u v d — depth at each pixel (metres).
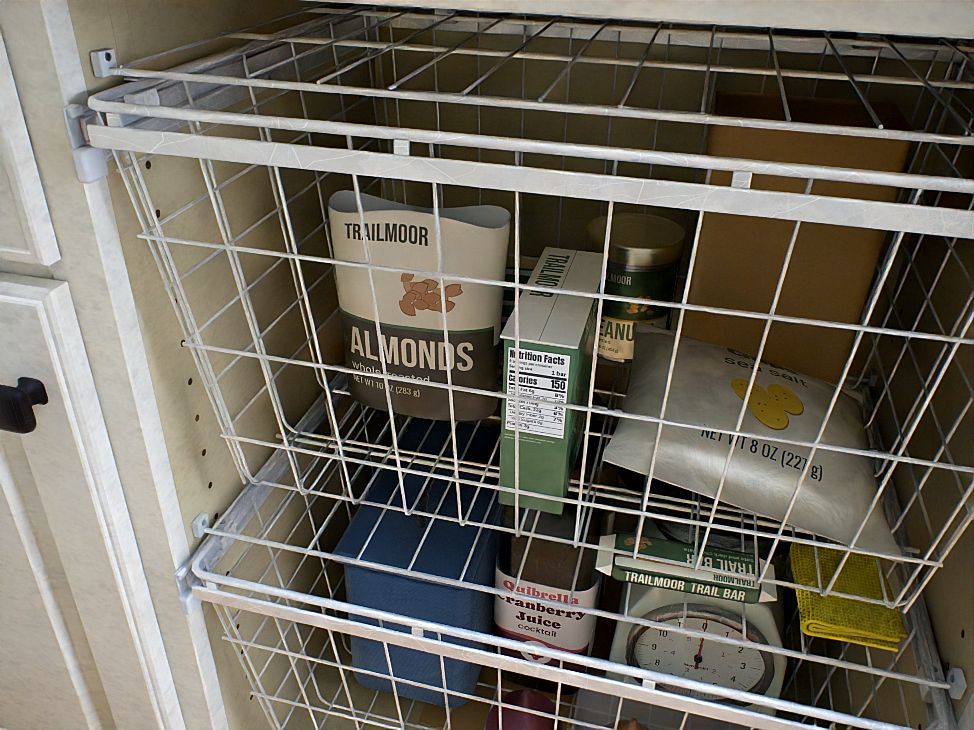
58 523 0.589
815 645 0.925
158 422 0.564
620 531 0.989
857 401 0.673
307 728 0.858
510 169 0.387
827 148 0.620
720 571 0.538
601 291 0.422
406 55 0.830
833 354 0.698
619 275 0.716
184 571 0.614
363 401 0.688
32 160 0.459
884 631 0.539
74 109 0.437
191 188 0.563
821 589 0.522
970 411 0.575
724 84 0.767
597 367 0.952
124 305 0.511
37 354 0.509
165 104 0.511
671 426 0.558
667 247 0.703
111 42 0.467
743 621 0.561
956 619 0.545
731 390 0.583
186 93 0.530
